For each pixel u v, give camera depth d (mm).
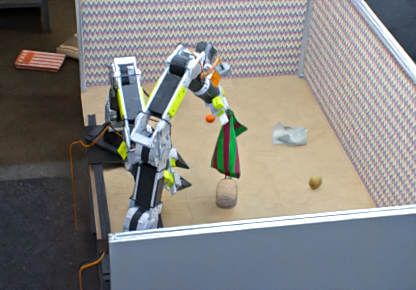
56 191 3686
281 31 3042
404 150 2267
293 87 3099
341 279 1729
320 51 2931
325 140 2806
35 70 4588
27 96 4352
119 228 2362
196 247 1576
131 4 2843
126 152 2217
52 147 3972
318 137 2819
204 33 2978
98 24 2866
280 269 1669
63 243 3399
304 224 1598
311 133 2838
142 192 2081
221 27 2977
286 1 2965
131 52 2965
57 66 4580
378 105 2429
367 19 2419
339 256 1681
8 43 4835
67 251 3359
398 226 1659
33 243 3389
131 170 2232
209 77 2214
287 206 2490
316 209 2485
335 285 1738
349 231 1638
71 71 4601
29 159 3879
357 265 1711
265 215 2448
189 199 2492
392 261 1726
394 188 2358
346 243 1660
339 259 1687
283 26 3030
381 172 2446
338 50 2741
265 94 3044
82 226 3495
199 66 2024
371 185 2535
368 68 2486
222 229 1567
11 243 3382
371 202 2530
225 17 2954
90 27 2867
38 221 3507
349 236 1648
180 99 1998
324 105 2932
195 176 2592
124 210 2431
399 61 2211
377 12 3579
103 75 3003
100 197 2431
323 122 2902
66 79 4524
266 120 2893
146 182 2066
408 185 2259
